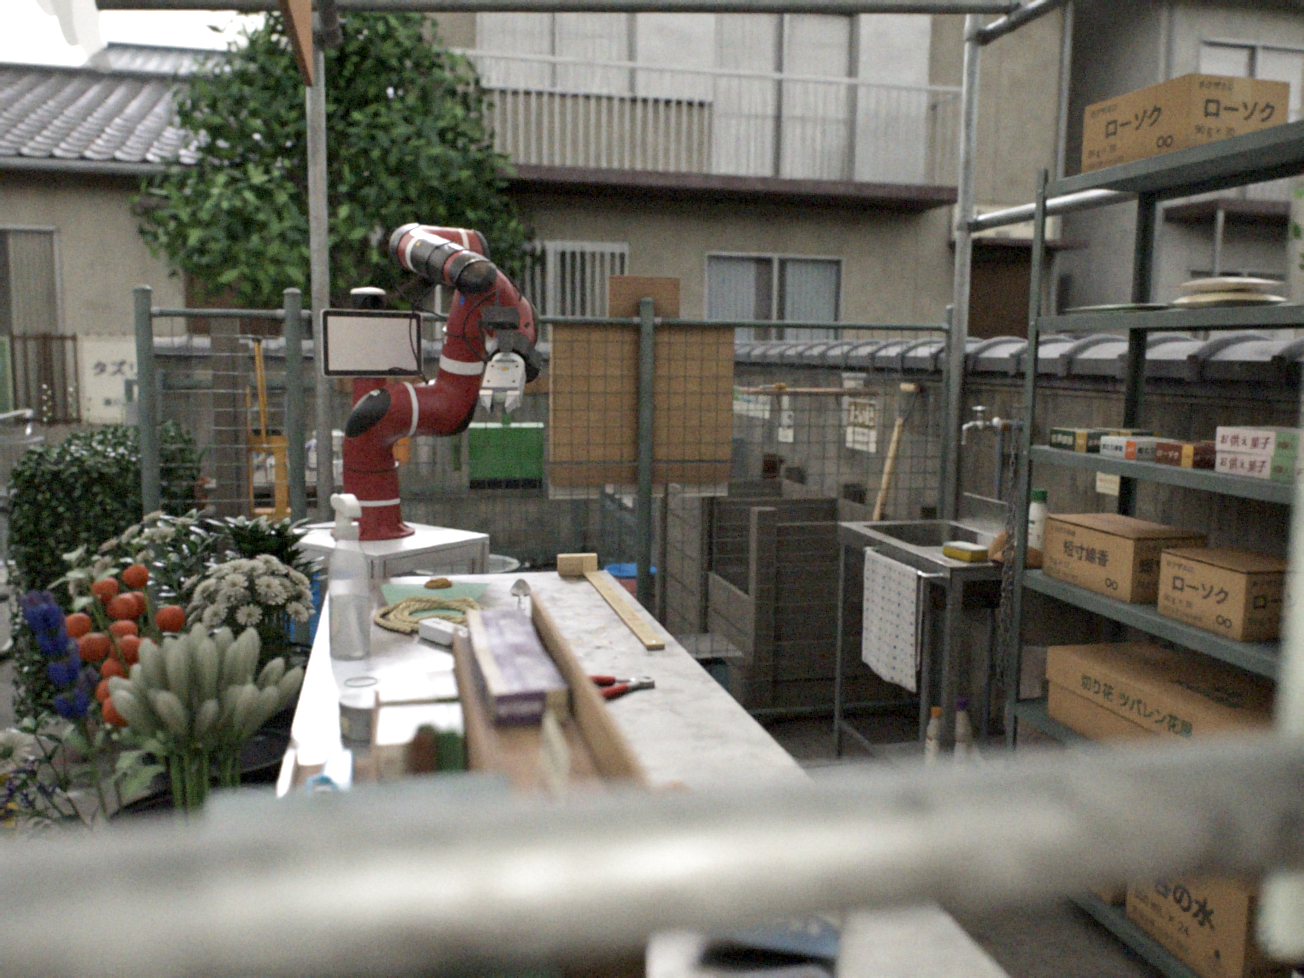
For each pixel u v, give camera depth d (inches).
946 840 13.76
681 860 12.99
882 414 177.24
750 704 155.28
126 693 52.33
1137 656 103.26
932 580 115.94
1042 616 134.60
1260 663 79.51
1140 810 14.49
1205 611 87.15
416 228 98.65
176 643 53.10
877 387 178.88
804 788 13.97
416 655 69.91
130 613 59.33
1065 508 129.64
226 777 56.24
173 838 12.28
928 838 13.73
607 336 140.89
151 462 128.21
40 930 11.35
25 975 11.30
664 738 55.46
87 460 134.41
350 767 46.60
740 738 55.60
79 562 134.56
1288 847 15.02
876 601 124.73
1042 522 115.95
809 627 157.46
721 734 56.15
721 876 13.06
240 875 11.97
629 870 12.82
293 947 11.92
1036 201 105.72
